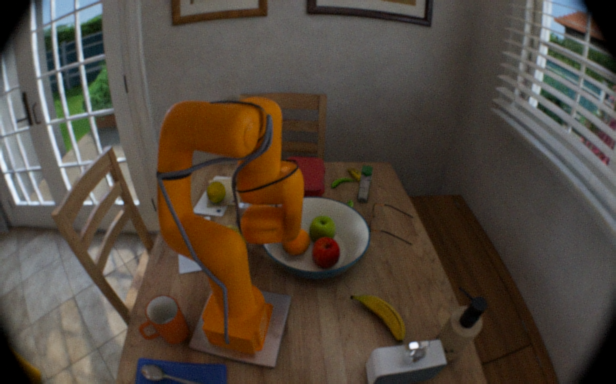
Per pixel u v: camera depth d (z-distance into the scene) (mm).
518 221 1102
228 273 493
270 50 1350
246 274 537
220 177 1151
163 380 509
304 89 1479
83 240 771
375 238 910
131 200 1104
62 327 1213
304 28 1297
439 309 693
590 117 570
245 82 1433
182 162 495
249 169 536
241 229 616
